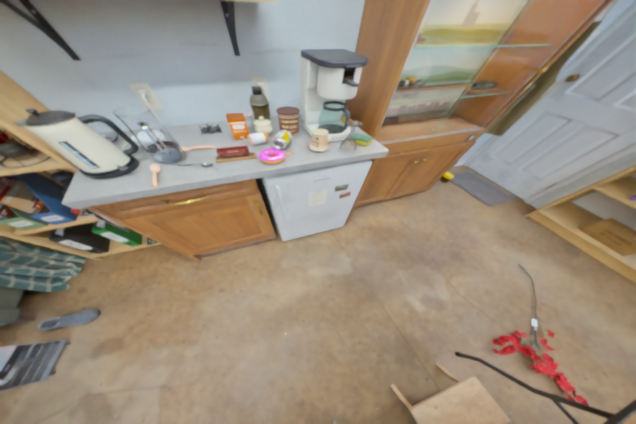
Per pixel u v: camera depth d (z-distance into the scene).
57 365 0.997
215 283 1.298
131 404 0.913
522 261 1.481
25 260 1.101
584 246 1.549
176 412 0.900
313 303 1.234
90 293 1.232
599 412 0.575
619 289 1.359
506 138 1.871
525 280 1.381
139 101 0.823
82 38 0.629
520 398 0.969
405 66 0.737
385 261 1.445
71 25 0.600
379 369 1.027
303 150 0.838
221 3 0.650
